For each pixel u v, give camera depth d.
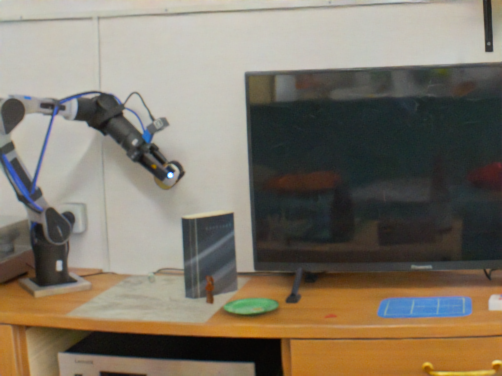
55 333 1.628
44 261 1.674
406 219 1.683
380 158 1.697
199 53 1.929
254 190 1.718
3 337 1.488
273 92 1.727
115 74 1.939
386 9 1.908
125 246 1.909
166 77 1.930
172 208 1.908
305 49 1.914
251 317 1.510
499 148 1.675
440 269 1.671
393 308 1.548
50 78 1.949
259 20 1.925
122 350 1.554
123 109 1.843
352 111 1.709
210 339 1.643
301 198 1.707
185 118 1.921
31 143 1.941
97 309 1.540
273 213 1.711
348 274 1.849
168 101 1.926
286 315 1.523
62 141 1.936
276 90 1.727
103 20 1.949
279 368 1.709
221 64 1.924
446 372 1.394
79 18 1.954
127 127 1.827
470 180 1.676
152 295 1.660
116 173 1.922
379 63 1.901
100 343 1.593
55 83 1.947
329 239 1.696
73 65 1.947
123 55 1.940
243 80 1.918
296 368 1.450
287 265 1.702
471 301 1.584
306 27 1.917
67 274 1.706
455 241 1.671
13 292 1.644
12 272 1.722
